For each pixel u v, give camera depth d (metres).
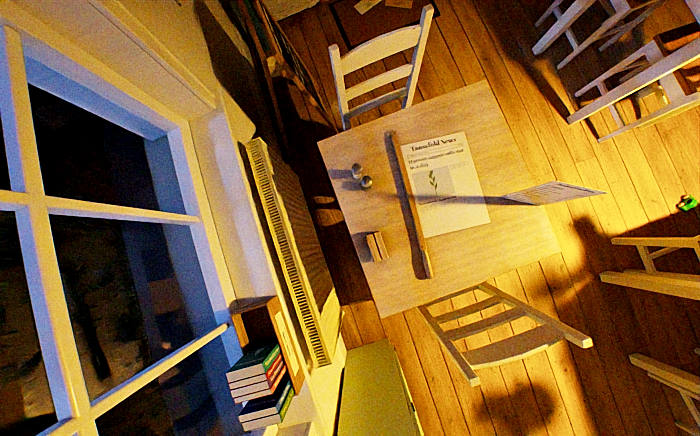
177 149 0.702
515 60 1.458
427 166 0.722
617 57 1.395
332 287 1.270
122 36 0.453
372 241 0.700
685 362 1.248
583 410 1.288
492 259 0.694
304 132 1.562
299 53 1.605
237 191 0.732
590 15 1.428
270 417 0.496
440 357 1.391
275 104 0.994
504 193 0.702
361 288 1.462
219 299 0.658
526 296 1.366
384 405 0.863
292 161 1.557
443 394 1.374
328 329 0.881
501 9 1.489
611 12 1.273
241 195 0.730
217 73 0.913
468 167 0.712
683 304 1.271
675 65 0.872
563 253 1.358
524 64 1.451
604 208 1.349
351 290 1.467
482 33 1.490
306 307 0.873
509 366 1.347
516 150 0.706
